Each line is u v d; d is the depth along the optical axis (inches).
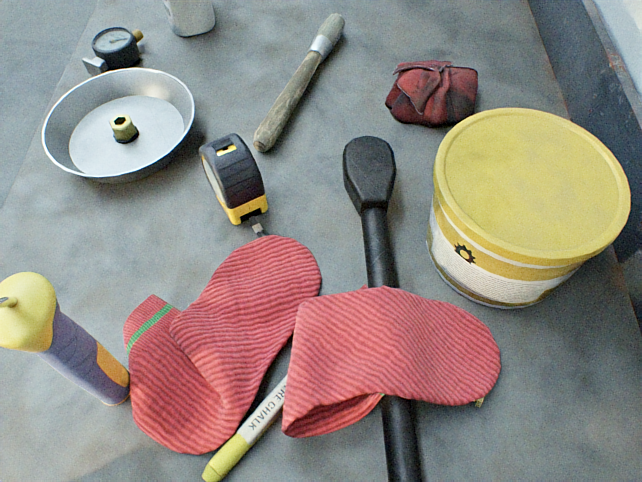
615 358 15.54
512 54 23.54
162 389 14.64
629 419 14.52
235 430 14.03
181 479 13.84
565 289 16.87
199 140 20.75
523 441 14.27
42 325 10.16
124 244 18.06
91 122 21.14
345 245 17.92
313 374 14.02
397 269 17.37
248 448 13.97
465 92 20.61
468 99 20.69
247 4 25.96
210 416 14.56
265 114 21.52
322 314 15.18
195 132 21.00
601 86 18.53
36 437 14.46
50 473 13.92
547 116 15.78
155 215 18.73
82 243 18.10
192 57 23.67
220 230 18.33
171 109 21.47
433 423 14.59
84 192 19.37
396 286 17.02
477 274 15.14
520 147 15.18
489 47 23.83
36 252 17.92
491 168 14.74
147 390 14.45
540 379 15.23
